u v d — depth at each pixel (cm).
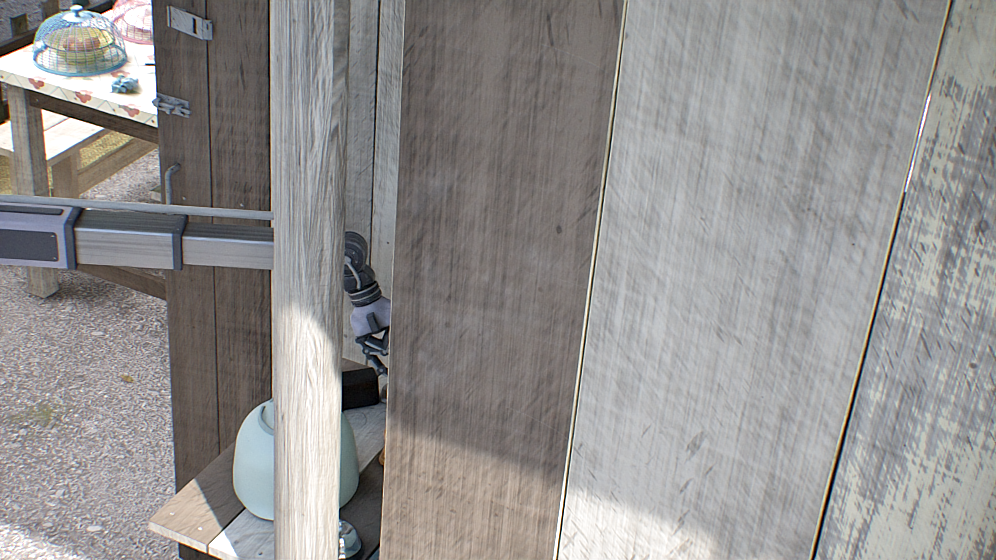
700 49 157.0
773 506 179.7
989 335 156.9
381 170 269.5
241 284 298.7
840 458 172.5
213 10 270.4
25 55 419.0
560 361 184.5
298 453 198.5
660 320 174.9
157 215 260.3
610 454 187.5
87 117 408.8
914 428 166.1
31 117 419.2
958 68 145.6
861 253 159.3
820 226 160.0
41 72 409.0
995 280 153.8
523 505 198.4
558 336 182.9
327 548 208.9
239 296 300.5
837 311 163.8
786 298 165.9
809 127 155.4
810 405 170.8
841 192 157.1
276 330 191.6
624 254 173.0
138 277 428.6
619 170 168.1
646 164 166.2
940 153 150.3
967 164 149.6
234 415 317.3
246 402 313.7
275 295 189.5
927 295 158.0
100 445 387.7
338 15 167.1
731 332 171.2
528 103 169.7
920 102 148.8
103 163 482.7
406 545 212.1
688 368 176.2
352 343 292.3
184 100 283.1
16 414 396.7
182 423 326.1
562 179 172.3
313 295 185.3
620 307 176.6
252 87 274.3
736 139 159.8
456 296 187.3
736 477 180.2
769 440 175.6
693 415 178.9
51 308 444.4
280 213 181.2
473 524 204.2
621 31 160.4
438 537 208.4
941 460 166.4
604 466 188.8
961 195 151.3
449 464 201.1
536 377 187.4
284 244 182.9
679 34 157.3
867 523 174.7
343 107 174.4
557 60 165.5
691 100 160.1
